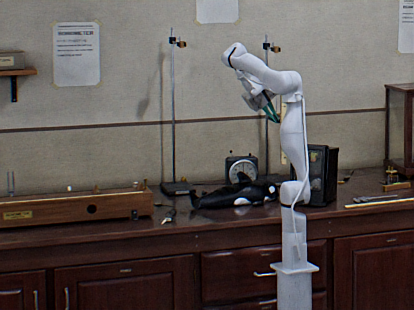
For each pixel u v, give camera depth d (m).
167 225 3.786
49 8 4.283
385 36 4.972
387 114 4.863
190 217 3.916
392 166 4.788
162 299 3.765
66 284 3.609
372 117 4.971
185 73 4.557
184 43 4.242
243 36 4.662
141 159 4.496
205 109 4.607
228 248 3.879
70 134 4.355
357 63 4.917
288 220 3.561
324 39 4.835
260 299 3.957
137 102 4.472
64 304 3.610
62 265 3.612
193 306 3.819
